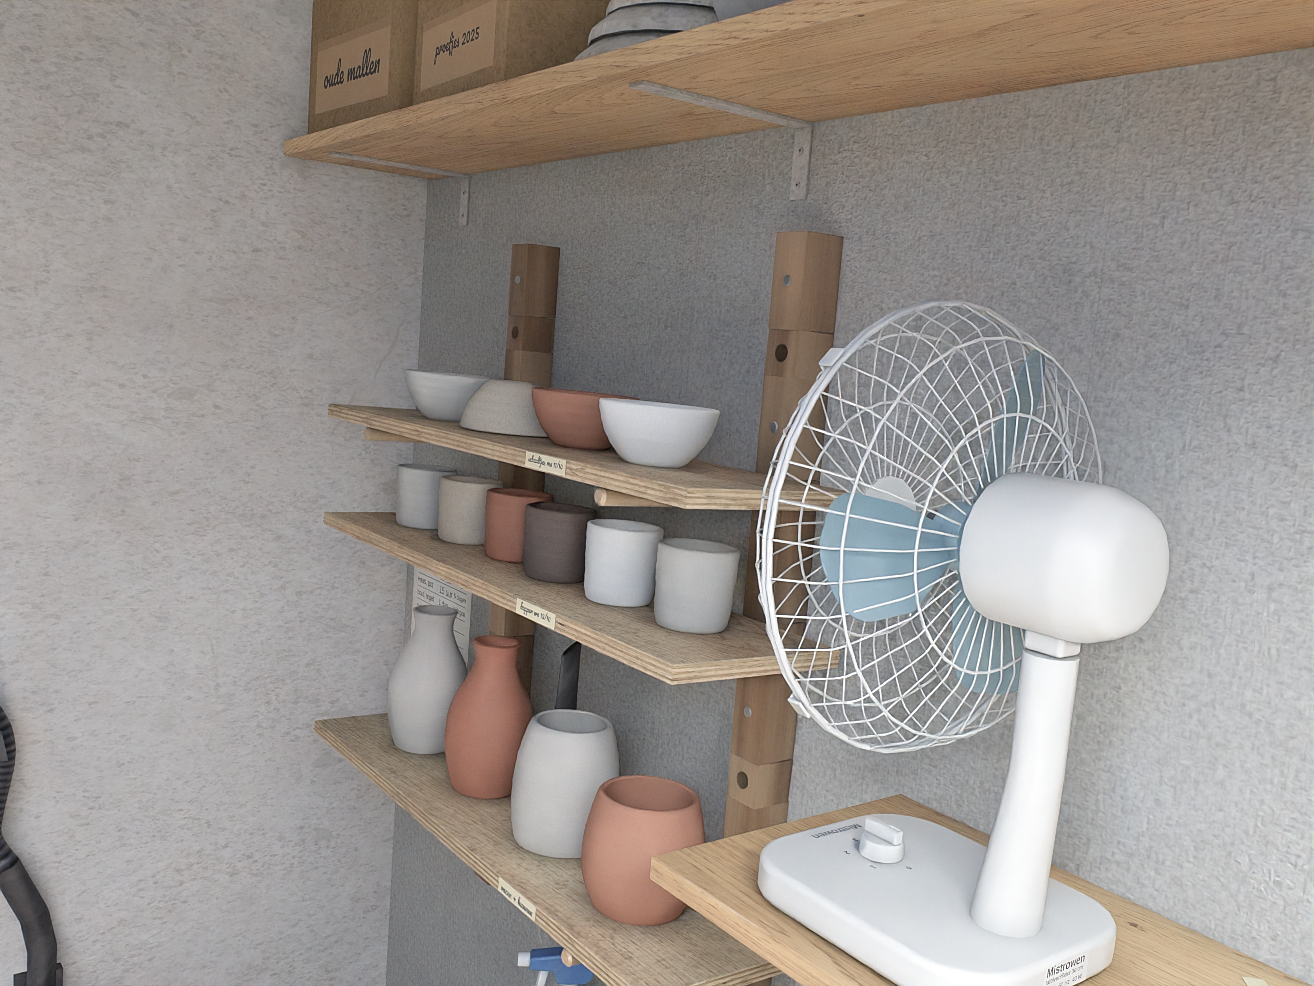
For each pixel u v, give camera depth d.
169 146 1.676
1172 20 0.766
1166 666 0.894
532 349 1.584
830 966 0.782
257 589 1.850
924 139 1.078
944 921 0.791
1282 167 0.820
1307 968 0.813
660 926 1.138
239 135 1.732
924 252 1.080
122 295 1.668
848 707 1.165
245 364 1.786
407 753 1.542
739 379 1.293
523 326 1.572
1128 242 0.915
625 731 1.480
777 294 1.165
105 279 1.652
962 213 1.045
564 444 1.241
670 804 1.212
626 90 1.109
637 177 1.444
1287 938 0.824
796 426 0.748
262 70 1.737
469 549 1.418
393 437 1.497
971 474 1.040
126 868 1.791
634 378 1.454
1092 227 0.940
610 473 1.037
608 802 1.132
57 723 1.701
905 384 1.101
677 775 1.393
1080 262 0.950
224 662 1.835
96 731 1.735
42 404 1.627
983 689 0.811
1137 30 0.794
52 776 1.708
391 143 1.547
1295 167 0.813
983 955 0.749
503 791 1.416
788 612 1.191
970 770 1.045
